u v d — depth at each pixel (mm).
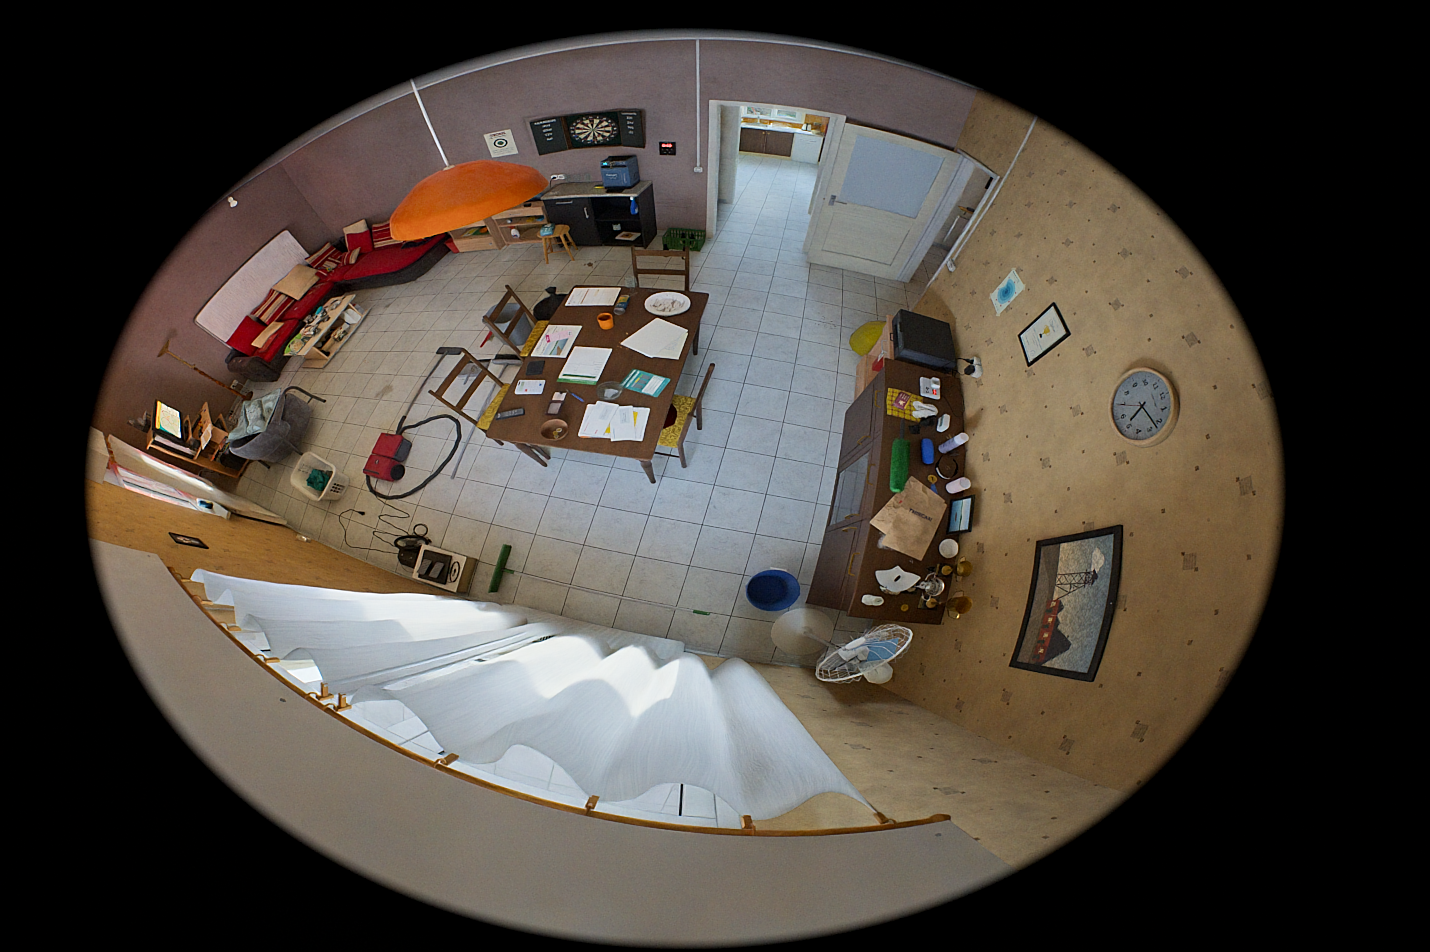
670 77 1154
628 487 2667
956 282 1977
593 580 2486
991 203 1278
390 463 2561
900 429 1829
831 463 2701
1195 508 442
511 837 192
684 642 2360
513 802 266
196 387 2281
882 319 3123
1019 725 762
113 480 634
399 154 1819
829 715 1246
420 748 522
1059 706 656
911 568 1644
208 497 1436
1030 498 1235
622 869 171
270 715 213
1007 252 1311
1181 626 375
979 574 1436
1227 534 309
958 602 1383
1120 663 528
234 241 1528
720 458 2720
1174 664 334
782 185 4067
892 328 2145
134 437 1408
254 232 1734
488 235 3278
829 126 2068
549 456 2714
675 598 2448
